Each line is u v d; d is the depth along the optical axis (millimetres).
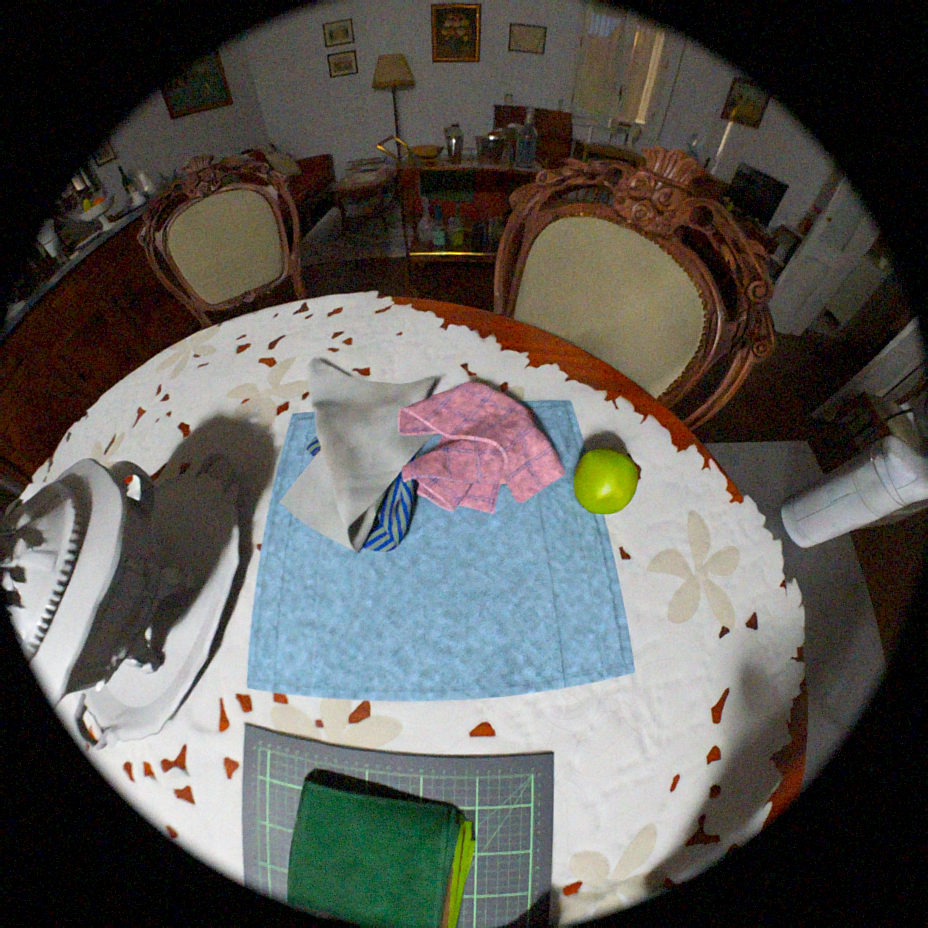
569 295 514
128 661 193
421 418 353
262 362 456
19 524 112
